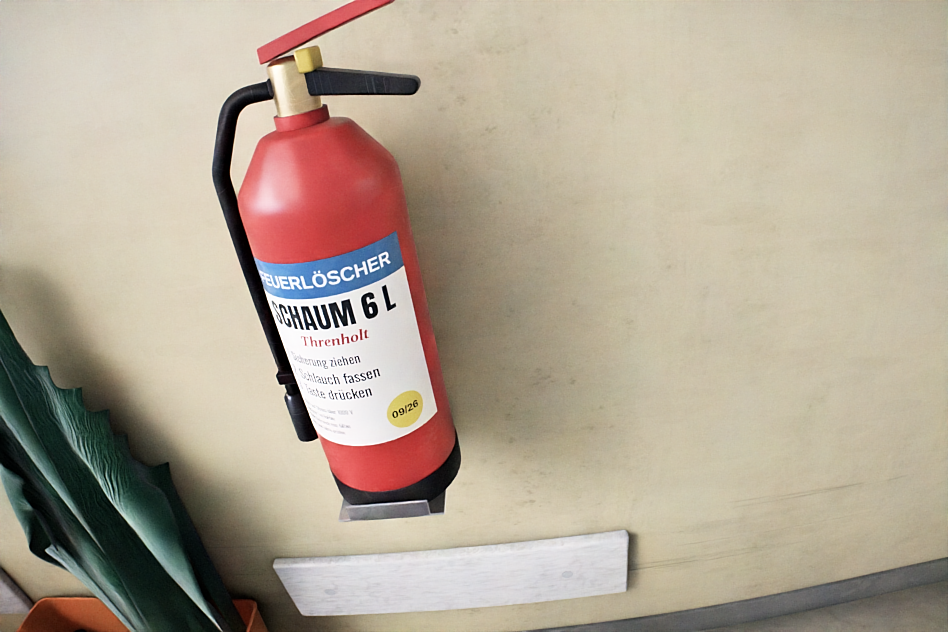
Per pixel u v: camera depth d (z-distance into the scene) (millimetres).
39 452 685
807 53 535
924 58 532
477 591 933
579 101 565
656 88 558
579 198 618
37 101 540
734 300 684
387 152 509
